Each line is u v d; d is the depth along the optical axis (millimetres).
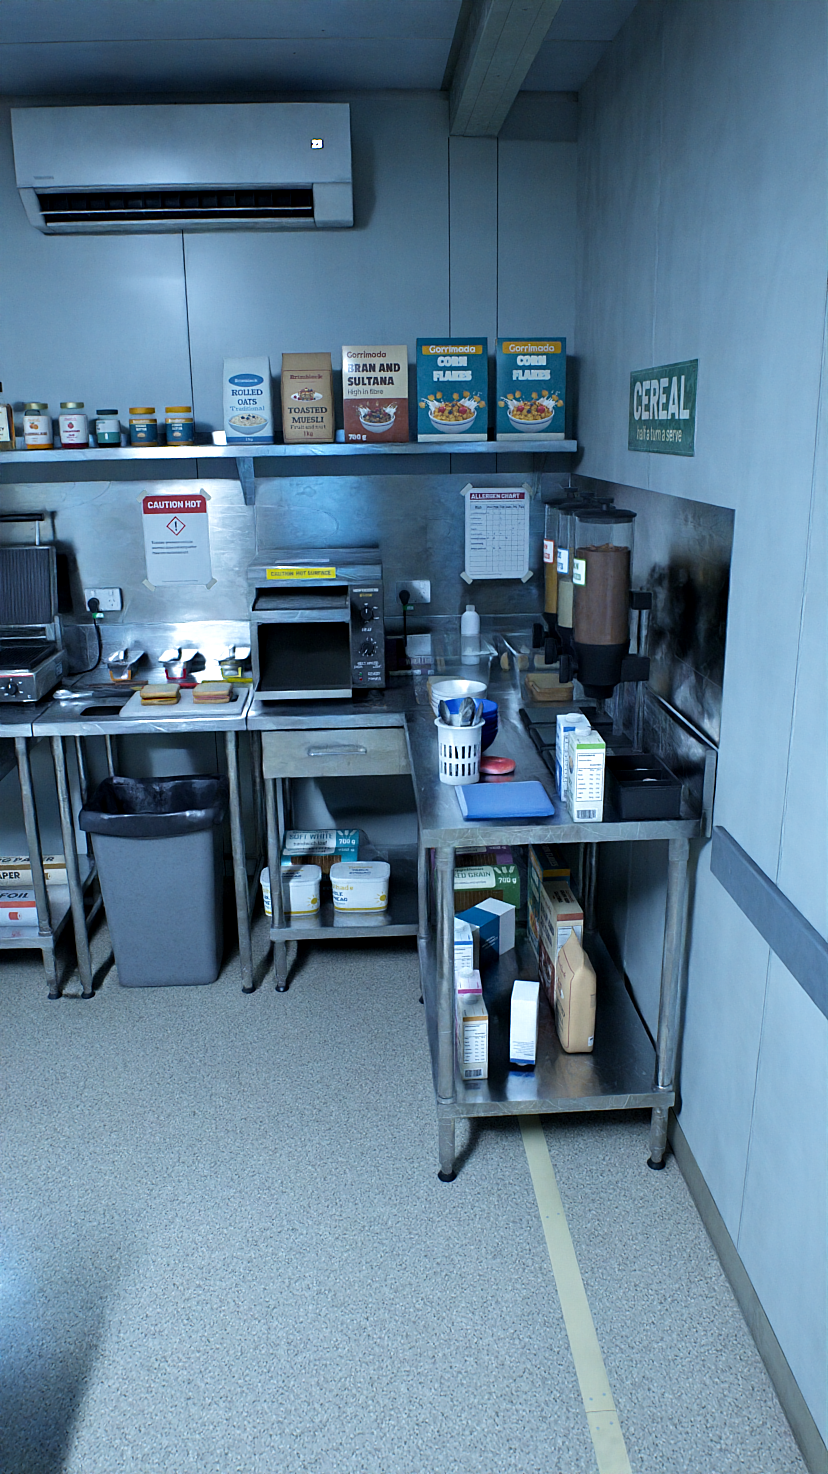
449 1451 1742
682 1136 2403
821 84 1517
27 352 3281
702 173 2066
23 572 3306
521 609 3609
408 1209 2313
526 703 3045
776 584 1779
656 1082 2365
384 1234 2240
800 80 1588
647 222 2472
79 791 3708
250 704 3092
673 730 2319
